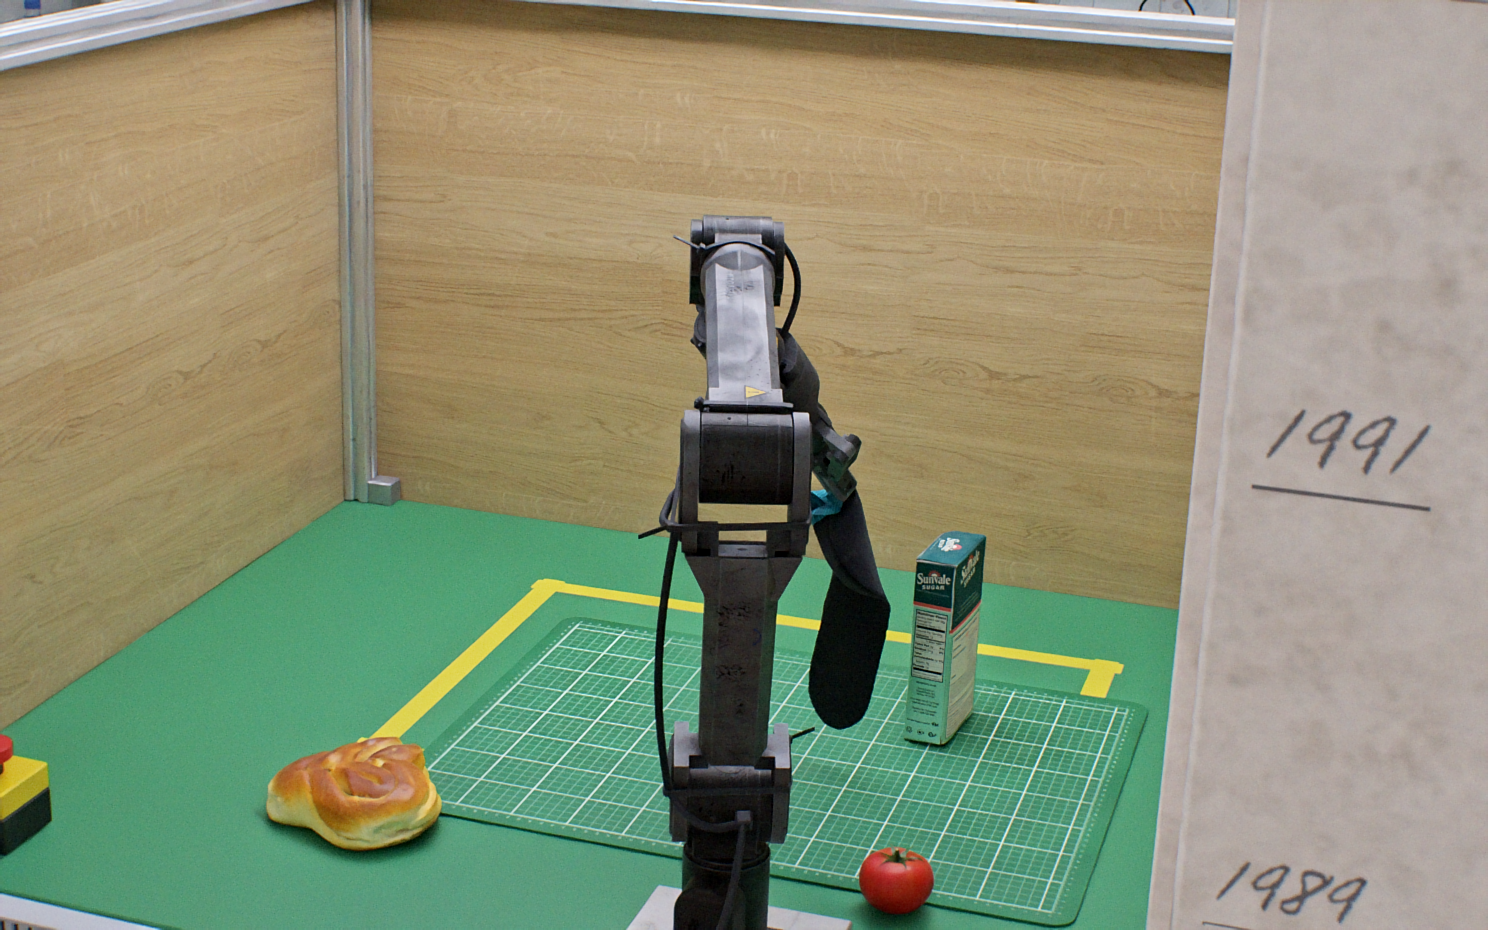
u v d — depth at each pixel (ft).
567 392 8.307
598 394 8.270
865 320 7.871
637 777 6.417
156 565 7.332
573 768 6.458
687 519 4.739
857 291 7.850
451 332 8.385
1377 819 1.383
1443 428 1.304
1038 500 7.862
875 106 7.643
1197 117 7.319
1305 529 1.347
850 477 6.141
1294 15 1.265
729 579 4.744
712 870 5.238
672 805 5.191
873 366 7.910
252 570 7.887
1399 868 1.388
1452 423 1.301
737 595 4.762
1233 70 1.336
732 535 8.264
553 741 6.625
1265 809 1.405
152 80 6.944
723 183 7.890
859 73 7.628
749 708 4.989
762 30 7.690
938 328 7.797
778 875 5.893
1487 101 1.244
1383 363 1.304
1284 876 1.411
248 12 7.268
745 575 4.744
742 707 4.987
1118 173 7.452
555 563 8.051
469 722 6.731
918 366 7.859
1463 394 1.294
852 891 5.840
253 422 7.851
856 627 6.364
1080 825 6.213
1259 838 1.412
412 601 7.661
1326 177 1.285
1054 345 7.686
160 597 7.381
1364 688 1.363
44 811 6.004
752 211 7.886
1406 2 1.243
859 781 6.437
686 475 4.704
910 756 6.605
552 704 6.875
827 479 6.117
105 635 7.079
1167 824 1.486
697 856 5.251
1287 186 1.293
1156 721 6.912
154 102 6.971
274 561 7.978
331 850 5.957
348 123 8.186
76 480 6.814
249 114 7.554
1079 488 7.803
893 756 6.601
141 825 6.049
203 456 7.543
